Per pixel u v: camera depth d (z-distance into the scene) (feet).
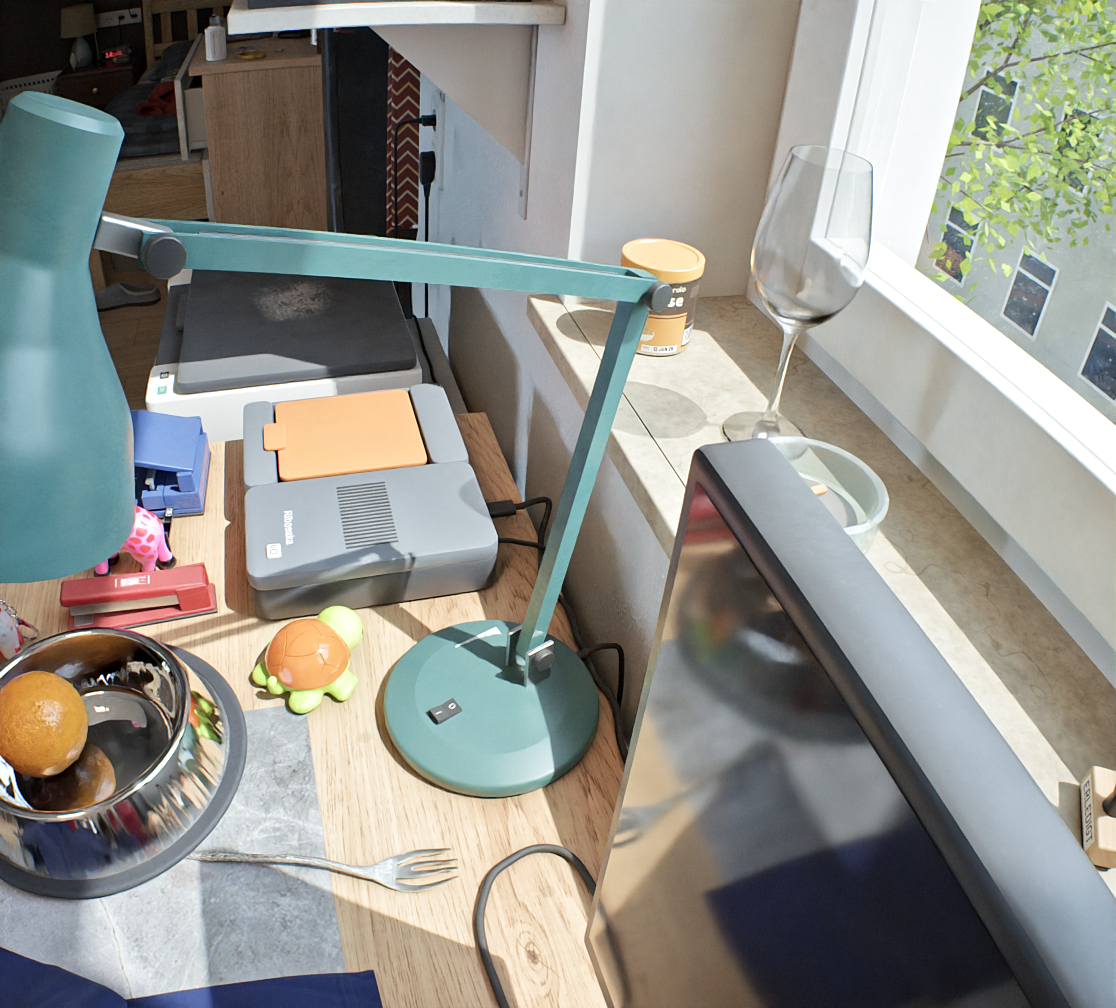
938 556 1.894
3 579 0.926
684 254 2.463
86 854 1.663
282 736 2.096
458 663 2.231
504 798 2.016
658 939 1.022
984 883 0.445
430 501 2.594
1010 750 0.514
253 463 2.681
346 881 1.806
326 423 2.882
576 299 2.759
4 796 1.699
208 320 3.480
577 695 2.194
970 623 1.726
